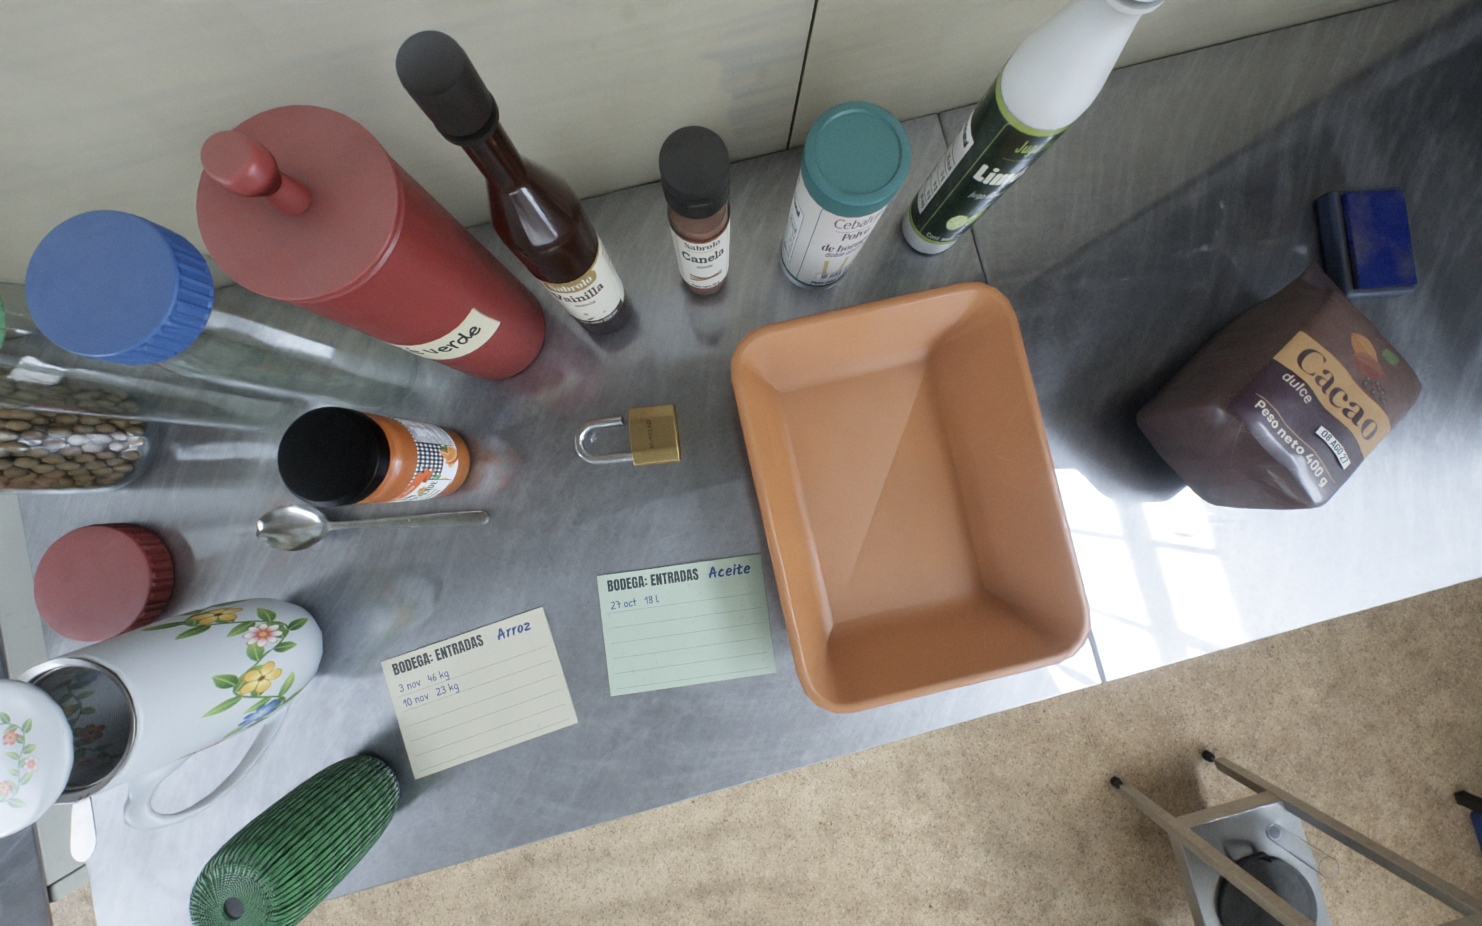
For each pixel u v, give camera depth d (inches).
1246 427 8.76
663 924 43.51
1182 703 45.21
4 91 6.28
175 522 10.84
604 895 43.57
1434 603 46.04
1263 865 37.87
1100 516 11.14
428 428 9.82
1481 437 11.37
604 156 10.25
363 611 10.79
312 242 5.90
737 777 10.72
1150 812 40.42
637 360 11.18
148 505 10.85
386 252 6.07
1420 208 11.65
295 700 10.67
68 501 10.83
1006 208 11.50
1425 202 11.66
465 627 10.81
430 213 6.79
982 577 10.91
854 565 10.89
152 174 7.97
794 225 9.43
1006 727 44.86
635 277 11.28
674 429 10.40
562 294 8.61
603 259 8.56
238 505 10.88
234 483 10.90
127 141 7.33
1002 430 10.06
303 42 6.61
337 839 8.68
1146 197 11.56
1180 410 9.62
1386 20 11.89
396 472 8.52
